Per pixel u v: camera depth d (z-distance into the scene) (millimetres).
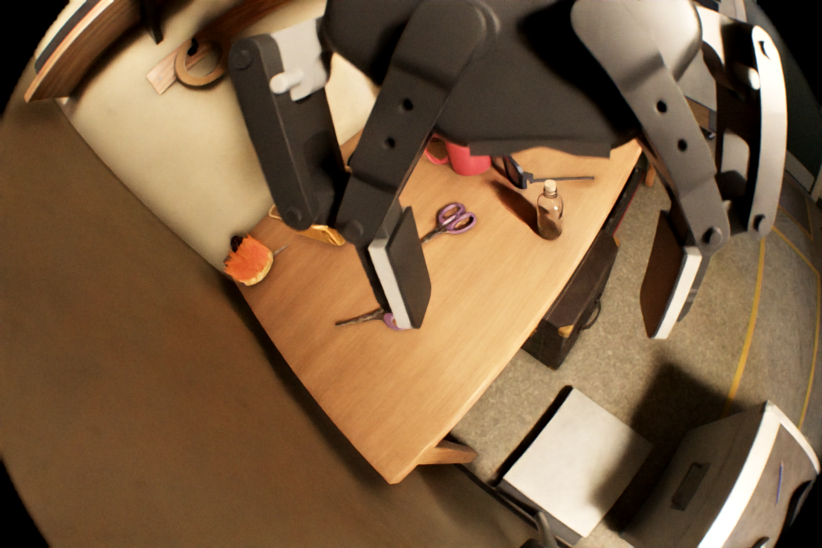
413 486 504
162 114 423
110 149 368
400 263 98
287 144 73
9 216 72
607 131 51
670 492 586
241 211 681
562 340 889
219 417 244
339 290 541
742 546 178
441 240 527
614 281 1243
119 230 305
